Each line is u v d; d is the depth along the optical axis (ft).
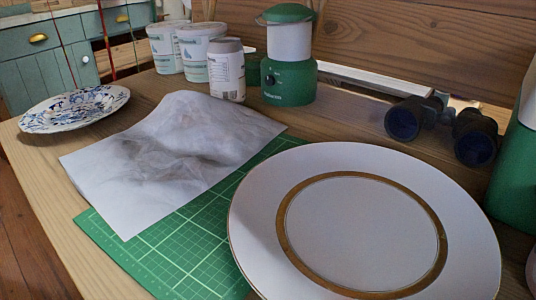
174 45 2.352
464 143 1.416
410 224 0.972
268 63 1.776
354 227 0.972
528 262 0.737
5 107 5.510
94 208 1.094
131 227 1.006
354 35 1.856
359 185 1.152
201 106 1.518
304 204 1.069
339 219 1.004
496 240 0.821
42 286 3.430
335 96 1.980
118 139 1.512
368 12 1.725
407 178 1.156
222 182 1.224
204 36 2.054
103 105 1.918
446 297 0.716
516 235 0.922
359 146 1.295
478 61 1.433
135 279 0.836
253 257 0.838
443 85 1.616
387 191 1.118
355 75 2.349
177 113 1.506
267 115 1.749
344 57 1.977
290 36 1.652
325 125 1.634
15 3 5.012
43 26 4.388
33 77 4.546
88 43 5.134
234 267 0.878
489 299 0.665
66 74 4.969
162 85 2.262
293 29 1.631
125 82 2.388
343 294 0.760
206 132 1.439
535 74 0.823
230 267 0.878
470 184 1.173
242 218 0.962
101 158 1.370
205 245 0.950
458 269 0.791
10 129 1.743
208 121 1.479
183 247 0.942
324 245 0.913
